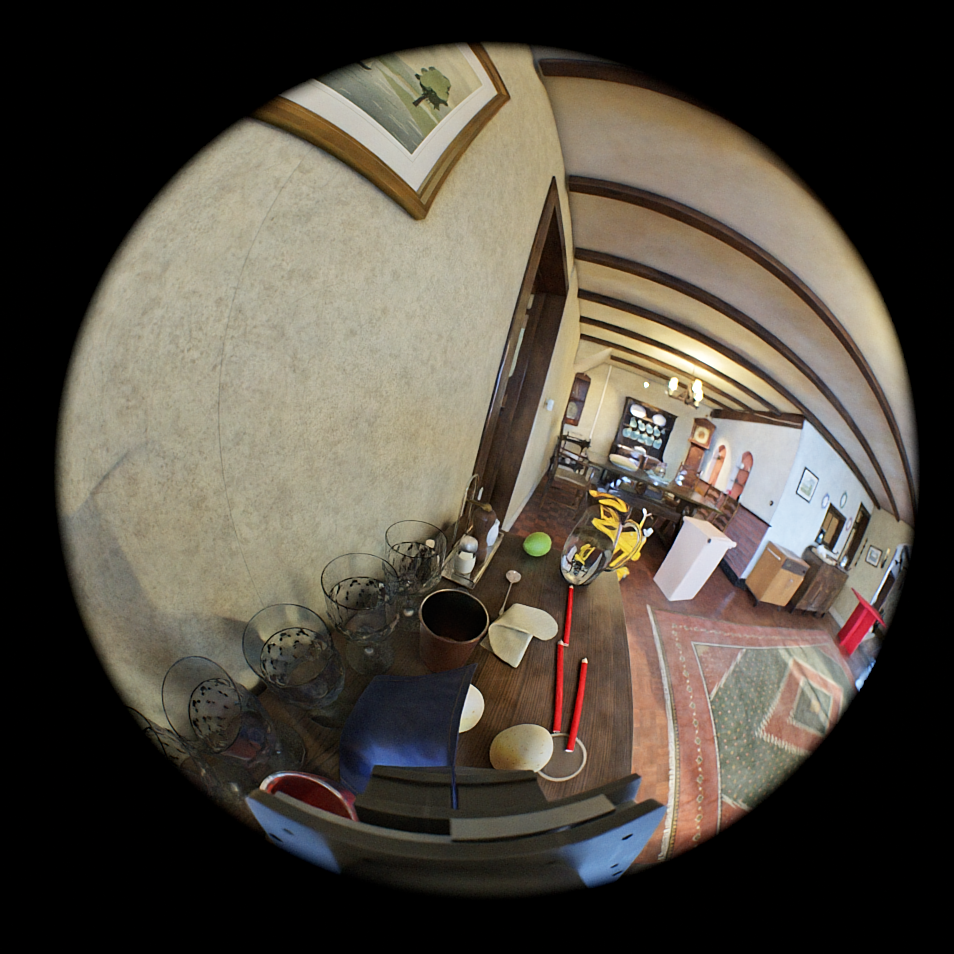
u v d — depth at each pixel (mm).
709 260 599
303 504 219
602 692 256
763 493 1799
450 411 486
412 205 156
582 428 4413
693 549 1509
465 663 290
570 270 1251
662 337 1902
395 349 277
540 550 571
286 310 128
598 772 123
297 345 155
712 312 1024
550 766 142
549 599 460
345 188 93
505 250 412
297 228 89
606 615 431
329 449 236
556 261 945
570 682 276
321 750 102
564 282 1156
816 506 1164
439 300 310
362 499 318
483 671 283
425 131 79
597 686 268
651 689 805
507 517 1983
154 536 58
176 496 80
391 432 334
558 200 527
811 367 574
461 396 509
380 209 140
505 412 1687
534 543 572
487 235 327
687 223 432
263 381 138
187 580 86
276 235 78
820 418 872
